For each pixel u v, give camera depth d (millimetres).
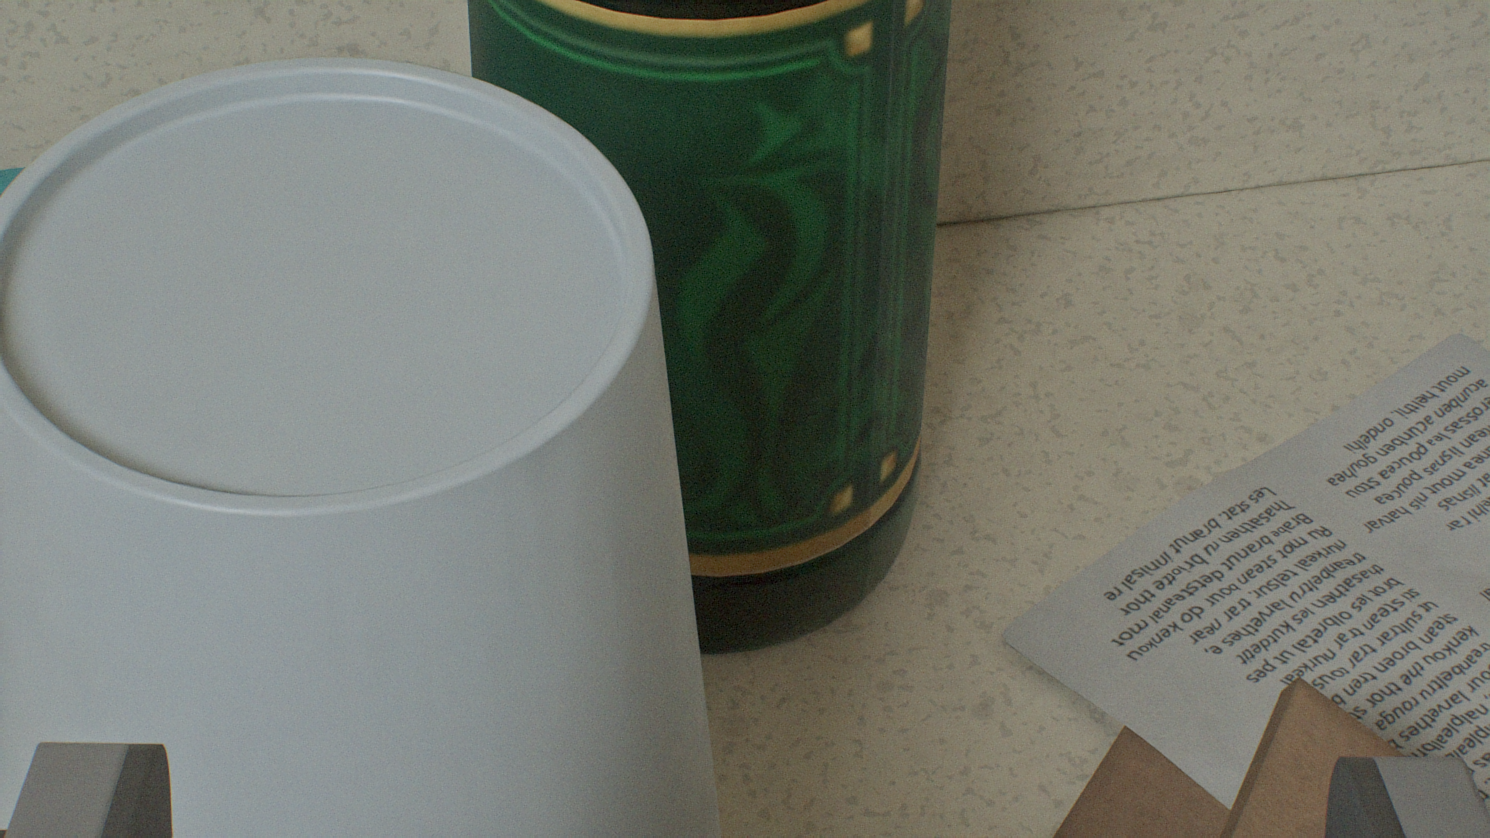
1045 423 552
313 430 325
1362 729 474
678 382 480
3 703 350
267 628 321
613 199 343
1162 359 562
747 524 498
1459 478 544
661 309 472
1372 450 548
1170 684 509
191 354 332
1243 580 523
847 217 468
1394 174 595
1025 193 582
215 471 321
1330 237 583
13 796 356
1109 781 496
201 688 326
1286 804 462
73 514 321
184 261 341
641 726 351
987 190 580
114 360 331
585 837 350
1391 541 532
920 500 540
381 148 353
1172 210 588
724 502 495
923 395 516
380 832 337
